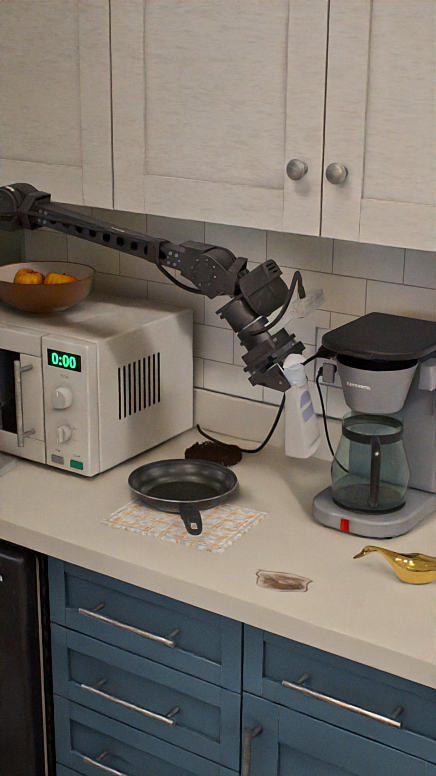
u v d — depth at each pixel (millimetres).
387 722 1698
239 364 2459
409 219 1812
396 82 1773
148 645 1999
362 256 2228
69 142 2166
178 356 2408
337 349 1959
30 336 2227
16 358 2276
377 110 1802
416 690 1707
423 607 1796
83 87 2104
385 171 1822
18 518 2091
